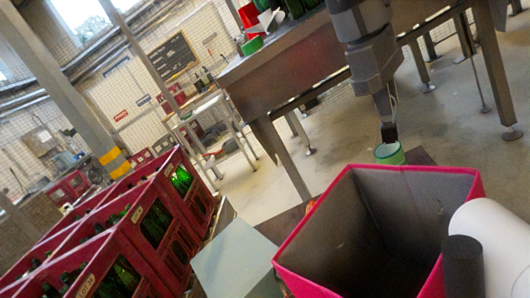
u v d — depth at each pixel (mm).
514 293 260
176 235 1258
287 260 601
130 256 998
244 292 834
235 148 3518
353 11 443
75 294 800
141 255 1059
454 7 1587
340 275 685
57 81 3376
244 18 2435
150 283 1028
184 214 1364
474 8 1589
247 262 933
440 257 399
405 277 719
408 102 2863
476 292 285
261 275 851
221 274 956
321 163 2843
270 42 1527
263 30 2199
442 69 3019
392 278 735
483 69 2607
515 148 1750
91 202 1721
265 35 2237
